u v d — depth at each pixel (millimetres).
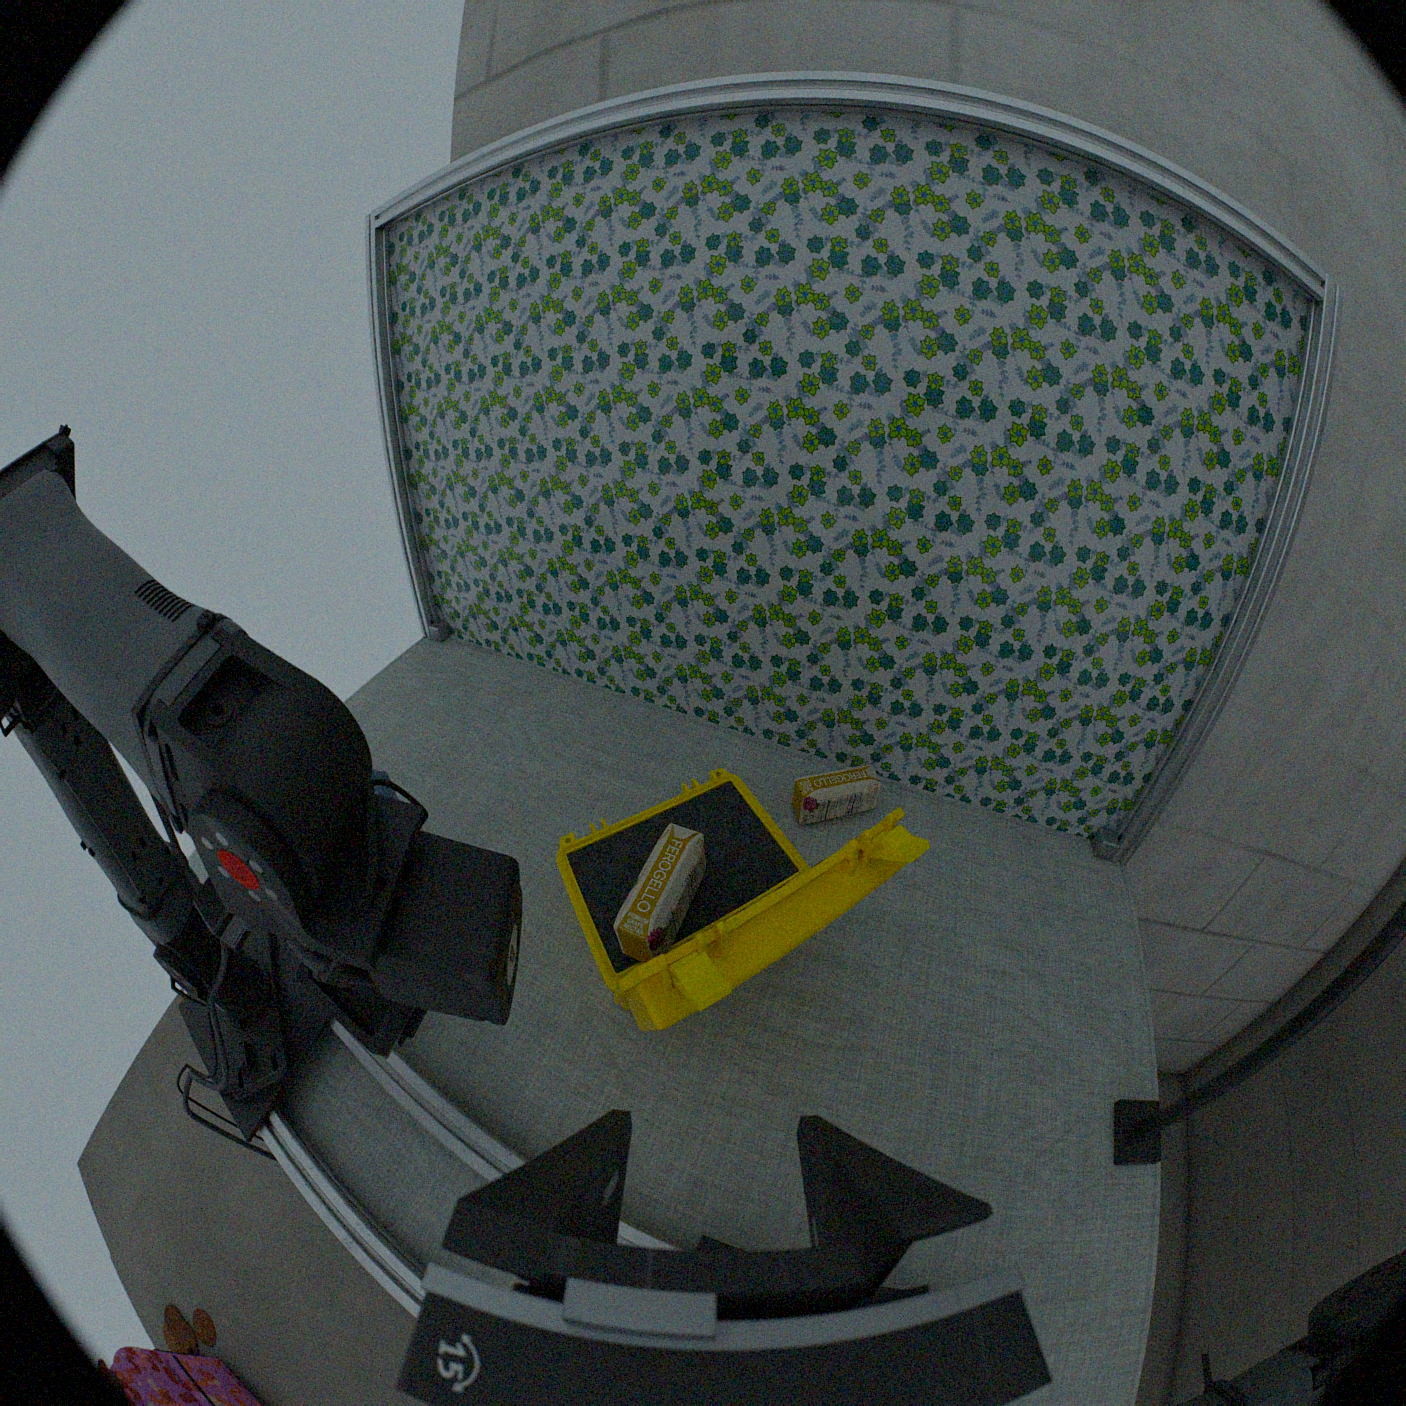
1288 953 495
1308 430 185
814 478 464
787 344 403
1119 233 224
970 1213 55
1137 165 166
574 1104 317
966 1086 331
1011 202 256
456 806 535
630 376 471
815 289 366
